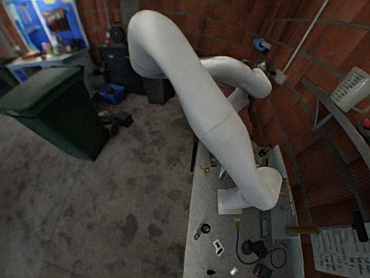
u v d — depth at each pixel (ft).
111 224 3.007
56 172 3.022
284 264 1.388
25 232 1.532
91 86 5.637
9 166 2.034
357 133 0.679
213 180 1.951
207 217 1.604
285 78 2.586
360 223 0.625
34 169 2.616
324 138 1.560
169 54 0.434
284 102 2.667
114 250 2.621
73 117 2.439
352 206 0.985
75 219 2.600
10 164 2.088
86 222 2.713
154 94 5.968
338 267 0.863
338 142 1.319
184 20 4.094
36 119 1.398
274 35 3.171
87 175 3.503
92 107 3.127
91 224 2.750
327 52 1.407
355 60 0.974
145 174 4.319
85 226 2.636
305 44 1.886
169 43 0.422
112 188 3.630
